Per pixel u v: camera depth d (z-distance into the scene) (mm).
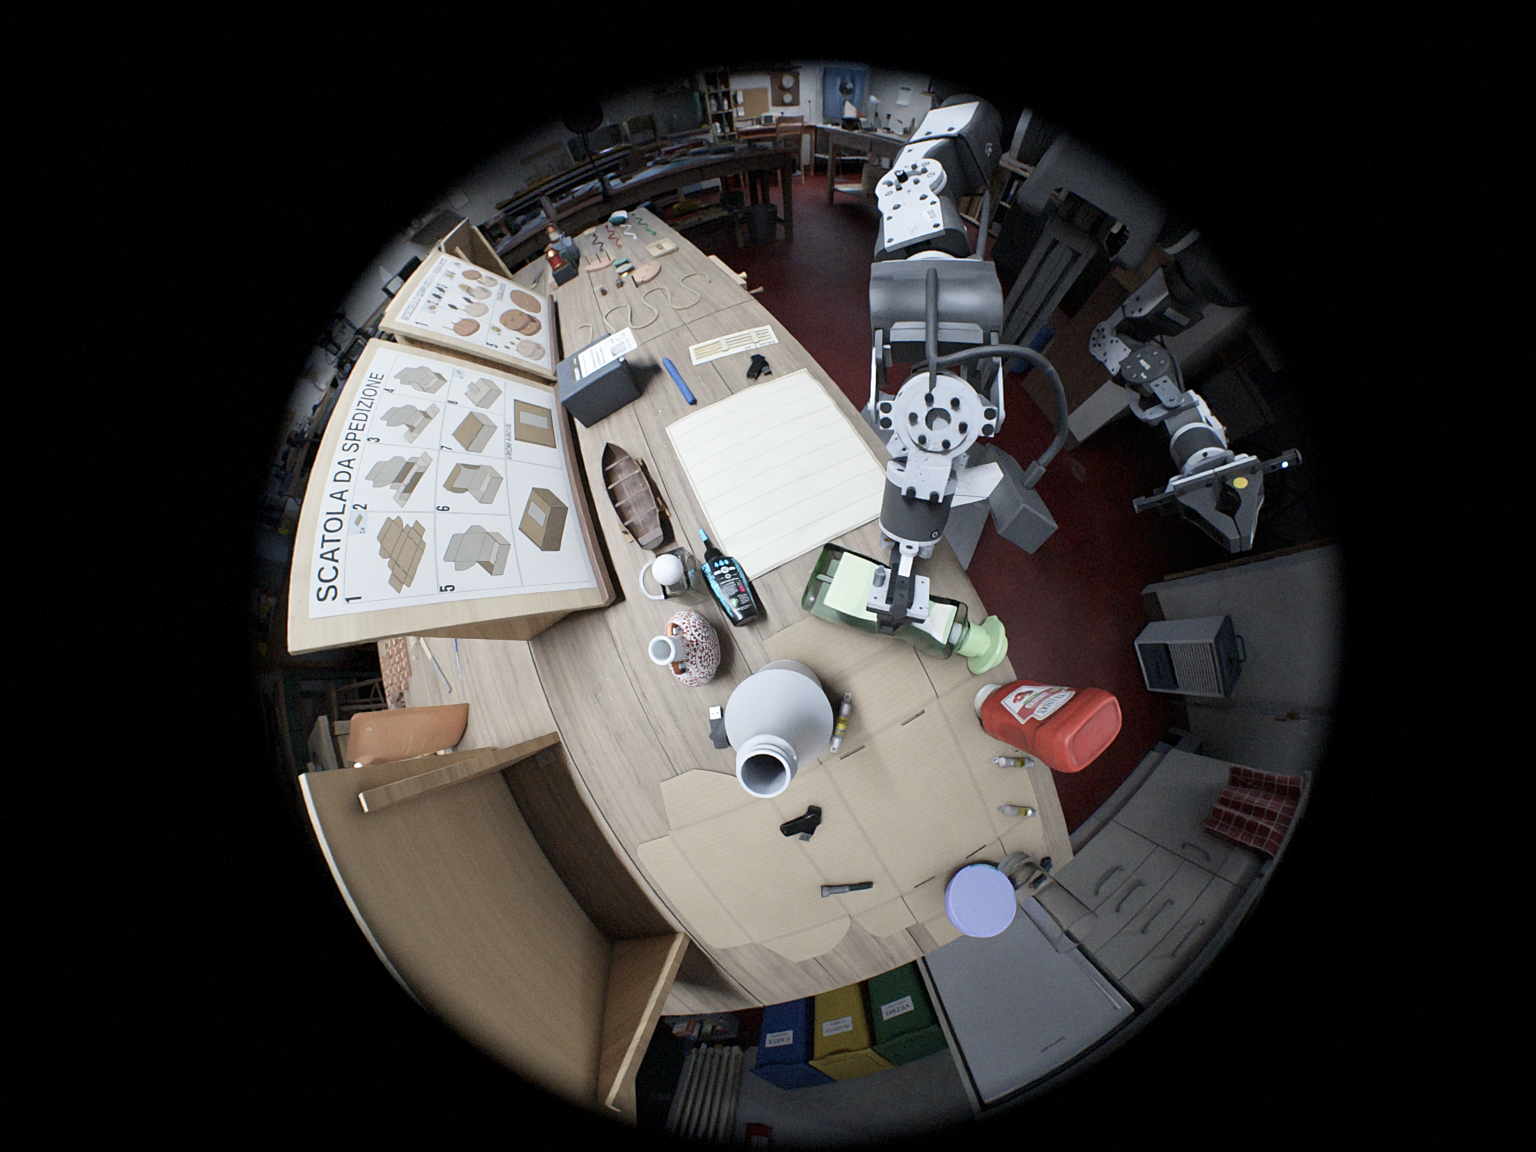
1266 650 467
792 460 371
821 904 300
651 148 992
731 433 380
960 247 112
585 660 347
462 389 227
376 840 76
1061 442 133
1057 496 1210
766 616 351
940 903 295
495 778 294
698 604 353
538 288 484
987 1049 293
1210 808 448
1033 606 1145
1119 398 802
